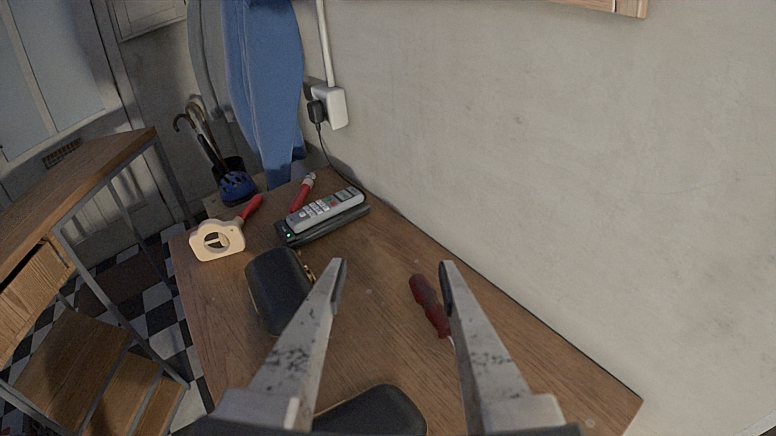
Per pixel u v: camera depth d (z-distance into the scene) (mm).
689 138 218
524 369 427
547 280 445
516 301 521
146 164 1979
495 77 372
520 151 394
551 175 370
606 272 354
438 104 476
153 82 1763
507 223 468
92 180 843
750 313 206
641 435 373
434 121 501
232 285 594
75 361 870
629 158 278
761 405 202
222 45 1256
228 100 1403
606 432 333
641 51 221
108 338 959
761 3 121
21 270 589
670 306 289
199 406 1235
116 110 1686
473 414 84
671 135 232
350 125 727
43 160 1473
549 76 313
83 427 714
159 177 2069
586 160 322
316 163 1012
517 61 336
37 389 757
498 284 543
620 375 382
